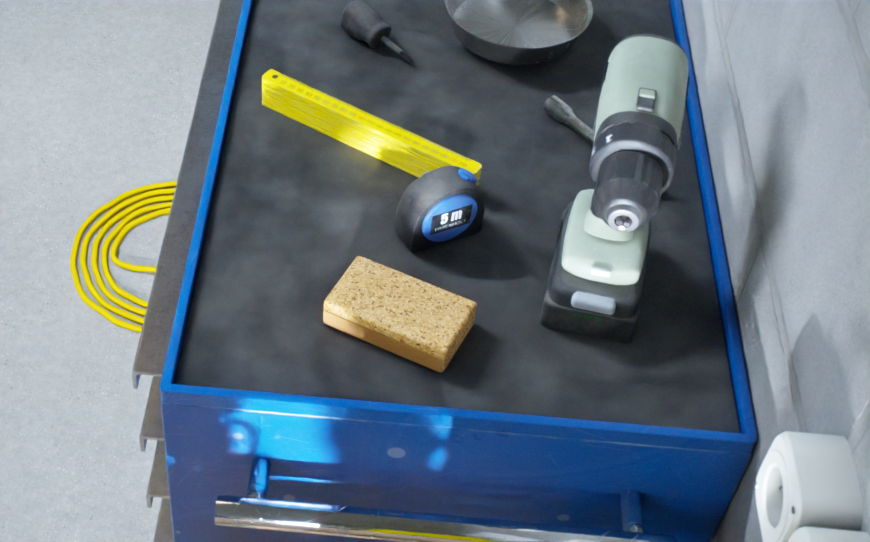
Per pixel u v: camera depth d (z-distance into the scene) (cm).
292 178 120.9
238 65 131.4
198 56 287.0
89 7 298.5
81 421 218.6
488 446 103.8
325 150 123.6
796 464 81.4
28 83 279.2
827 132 91.5
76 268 241.7
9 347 229.2
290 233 116.0
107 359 227.9
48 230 249.2
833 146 90.1
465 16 136.8
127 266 241.5
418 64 133.0
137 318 233.1
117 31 292.5
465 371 105.6
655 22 138.9
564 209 118.9
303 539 116.5
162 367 109.3
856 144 85.8
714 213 117.5
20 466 212.2
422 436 103.6
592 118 127.8
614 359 106.9
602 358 106.9
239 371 105.1
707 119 125.3
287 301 110.4
